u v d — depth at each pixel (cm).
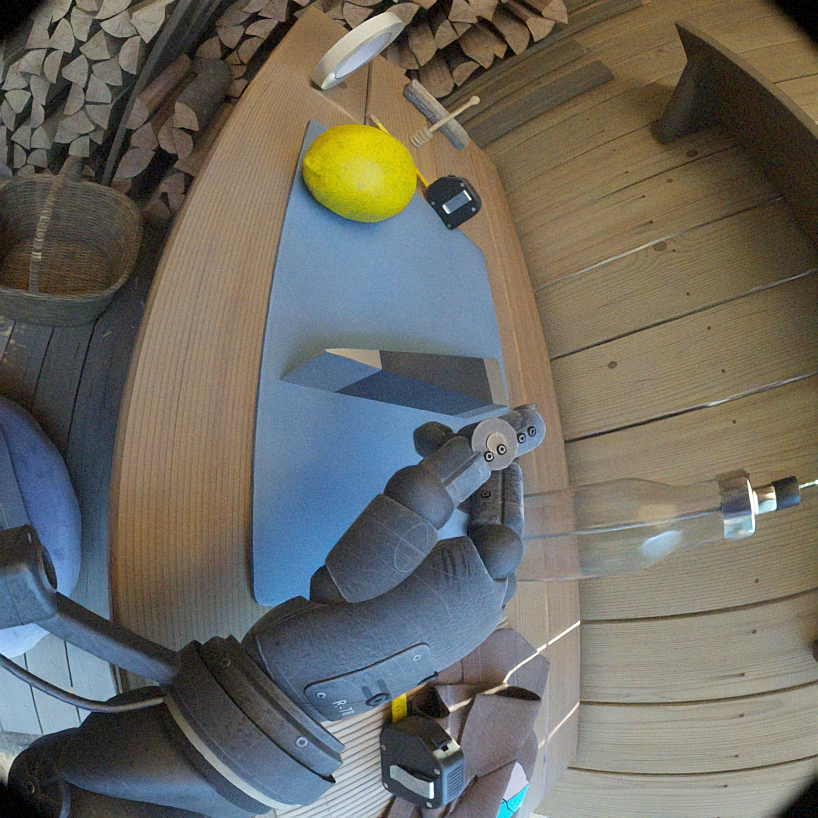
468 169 56.3
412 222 34.9
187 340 16.3
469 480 11.5
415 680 10.2
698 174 41.7
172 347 15.6
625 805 28.3
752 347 35.6
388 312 28.1
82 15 21.9
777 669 23.2
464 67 75.8
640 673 36.6
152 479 13.6
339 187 21.5
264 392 18.6
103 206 65.3
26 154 45.5
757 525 31.6
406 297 30.5
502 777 19.1
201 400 16.3
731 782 19.4
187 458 15.1
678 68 42.2
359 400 23.6
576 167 59.0
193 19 43.4
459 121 84.2
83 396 69.7
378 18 21.9
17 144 41.0
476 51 70.2
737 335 37.3
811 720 15.6
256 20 56.4
